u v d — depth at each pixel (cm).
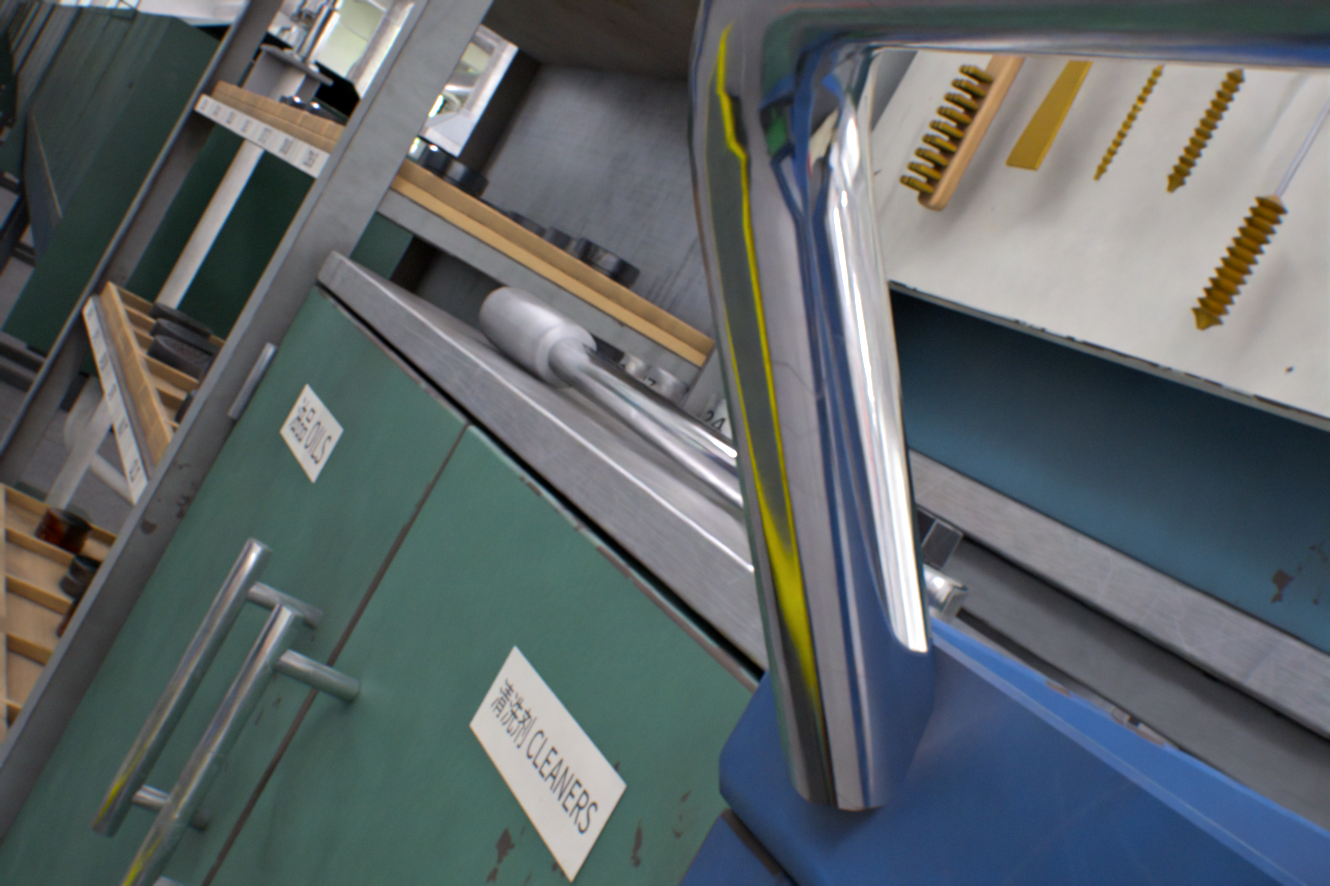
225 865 69.7
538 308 86.9
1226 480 84.3
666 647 47.8
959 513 100.2
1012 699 21.0
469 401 70.8
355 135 104.3
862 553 21.1
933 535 53.6
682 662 46.7
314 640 73.3
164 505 105.4
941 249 100.9
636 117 159.8
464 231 108.5
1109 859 18.6
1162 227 84.5
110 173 210.3
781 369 20.4
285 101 174.2
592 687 50.3
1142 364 81.5
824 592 21.2
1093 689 87.6
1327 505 78.2
